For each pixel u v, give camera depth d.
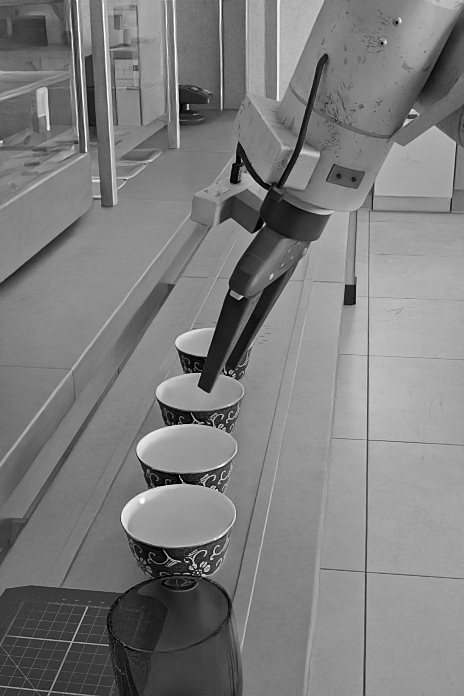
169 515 0.747
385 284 4.092
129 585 0.714
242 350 0.904
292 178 0.713
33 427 0.859
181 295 1.363
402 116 0.712
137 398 1.032
